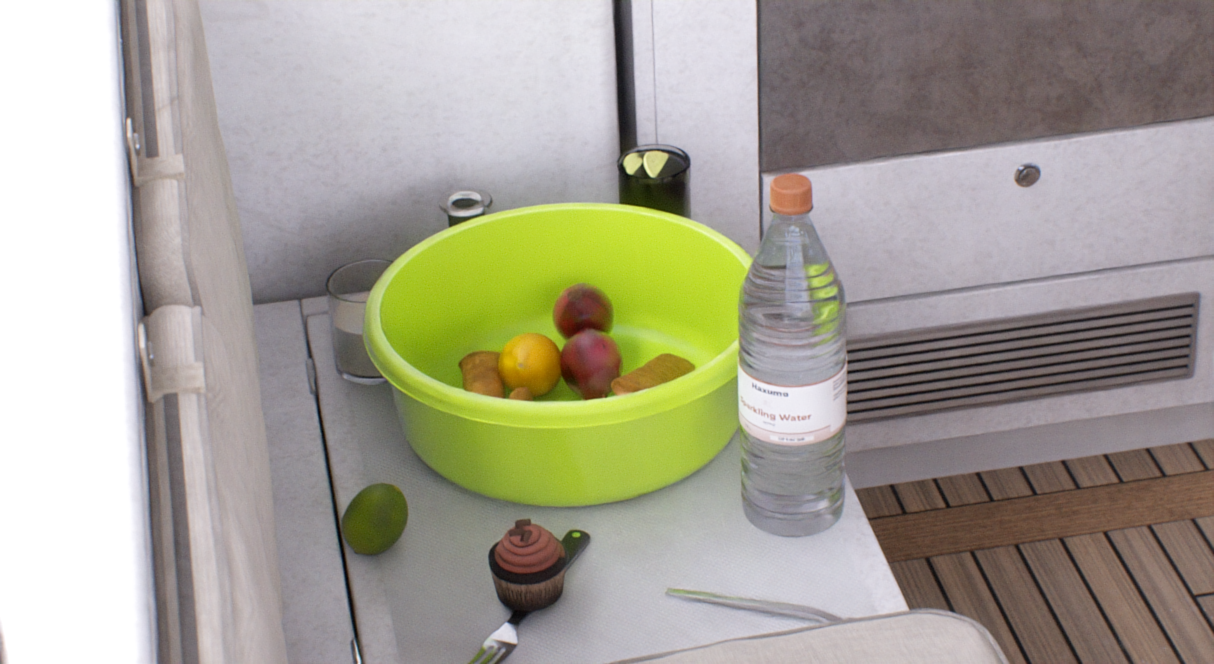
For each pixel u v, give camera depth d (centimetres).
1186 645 267.8
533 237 244.4
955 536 285.4
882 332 278.1
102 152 174.9
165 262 173.6
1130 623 271.2
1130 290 281.1
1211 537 283.2
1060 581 277.8
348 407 239.2
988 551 282.8
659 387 216.6
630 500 224.6
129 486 141.5
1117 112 269.4
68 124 178.7
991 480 294.1
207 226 183.2
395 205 256.3
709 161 263.7
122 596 132.9
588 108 254.6
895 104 264.2
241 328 191.2
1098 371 285.6
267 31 244.5
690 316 243.5
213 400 158.8
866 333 277.8
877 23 259.2
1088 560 280.7
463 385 238.3
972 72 264.0
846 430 283.8
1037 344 282.0
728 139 262.8
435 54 248.8
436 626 210.9
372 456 232.1
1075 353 283.9
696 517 222.1
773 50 258.6
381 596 214.8
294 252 256.9
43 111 180.6
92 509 139.6
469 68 250.2
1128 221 276.5
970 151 268.8
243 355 190.4
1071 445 296.1
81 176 172.1
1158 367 286.5
